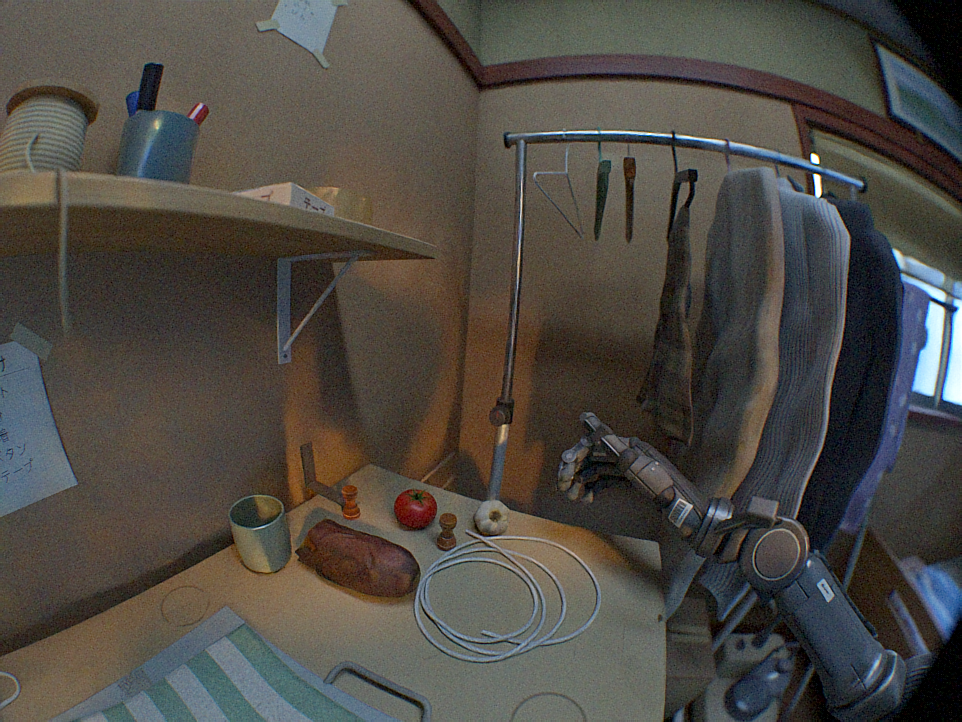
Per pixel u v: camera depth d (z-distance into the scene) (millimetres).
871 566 261
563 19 645
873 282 170
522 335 914
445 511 450
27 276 127
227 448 351
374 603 278
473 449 1044
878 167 266
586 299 815
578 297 824
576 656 211
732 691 356
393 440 702
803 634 104
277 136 334
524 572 330
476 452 1040
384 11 410
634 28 556
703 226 632
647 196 688
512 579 320
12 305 117
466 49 672
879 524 347
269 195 208
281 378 421
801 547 143
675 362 391
